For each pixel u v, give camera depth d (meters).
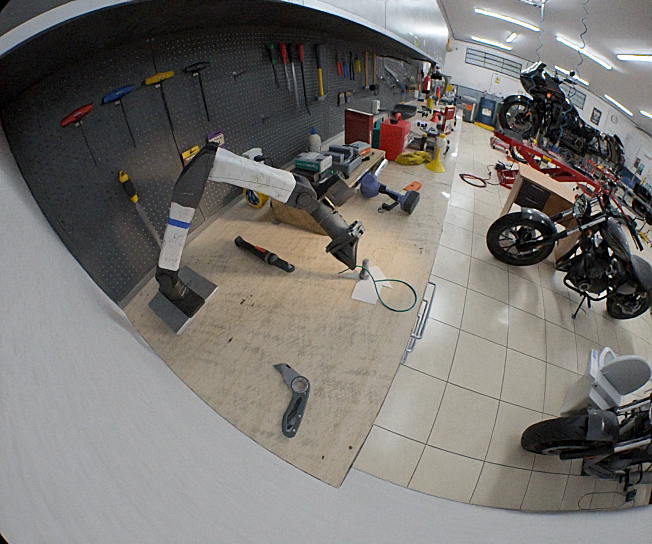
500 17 1.713
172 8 0.203
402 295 0.634
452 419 1.099
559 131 1.941
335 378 0.491
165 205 0.650
